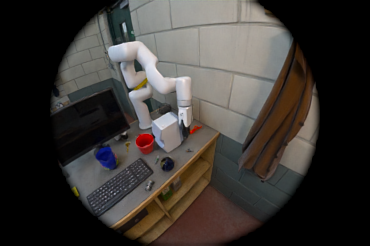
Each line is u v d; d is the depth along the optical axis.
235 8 0.433
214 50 0.605
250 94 0.580
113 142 0.840
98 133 0.647
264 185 0.776
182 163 0.670
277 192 0.710
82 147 0.598
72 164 0.681
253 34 0.443
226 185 1.148
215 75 0.674
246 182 0.905
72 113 0.533
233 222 1.042
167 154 0.728
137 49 0.548
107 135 0.686
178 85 0.535
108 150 0.660
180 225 1.069
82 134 0.587
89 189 0.551
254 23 0.420
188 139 0.817
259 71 0.499
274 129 0.408
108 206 0.477
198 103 0.887
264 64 0.471
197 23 0.591
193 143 0.785
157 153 0.739
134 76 0.739
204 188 1.370
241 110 0.659
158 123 0.662
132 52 0.533
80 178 0.602
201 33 0.607
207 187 1.377
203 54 0.663
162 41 0.848
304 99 0.318
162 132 0.631
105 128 0.669
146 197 0.528
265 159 0.486
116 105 0.684
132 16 0.952
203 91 0.796
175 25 0.695
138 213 0.505
